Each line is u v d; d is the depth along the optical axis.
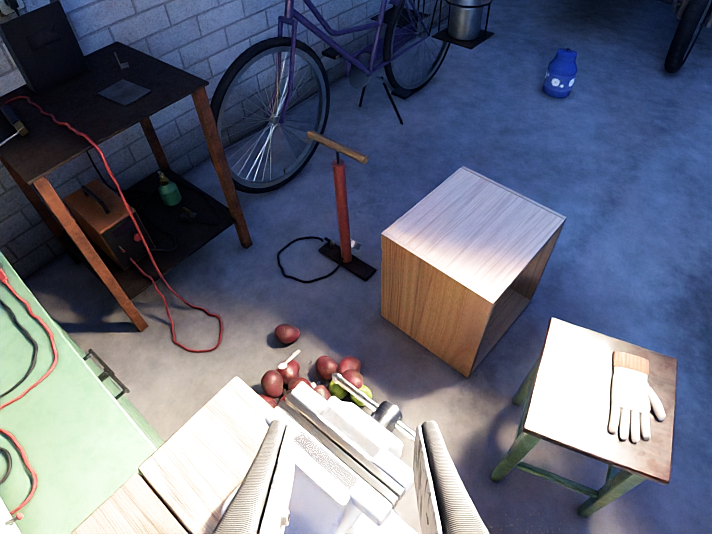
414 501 1.281
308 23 1.798
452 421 1.430
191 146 2.243
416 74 2.857
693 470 1.285
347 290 1.778
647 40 3.160
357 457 0.401
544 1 3.650
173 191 1.836
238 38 2.136
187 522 0.479
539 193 2.100
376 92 2.727
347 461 0.399
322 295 1.767
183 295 1.790
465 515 0.068
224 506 0.477
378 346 1.615
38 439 0.801
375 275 1.821
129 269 1.662
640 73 2.831
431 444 0.086
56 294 1.815
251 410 0.562
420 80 2.699
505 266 1.262
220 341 1.642
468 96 2.667
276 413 0.430
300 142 2.420
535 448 1.362
